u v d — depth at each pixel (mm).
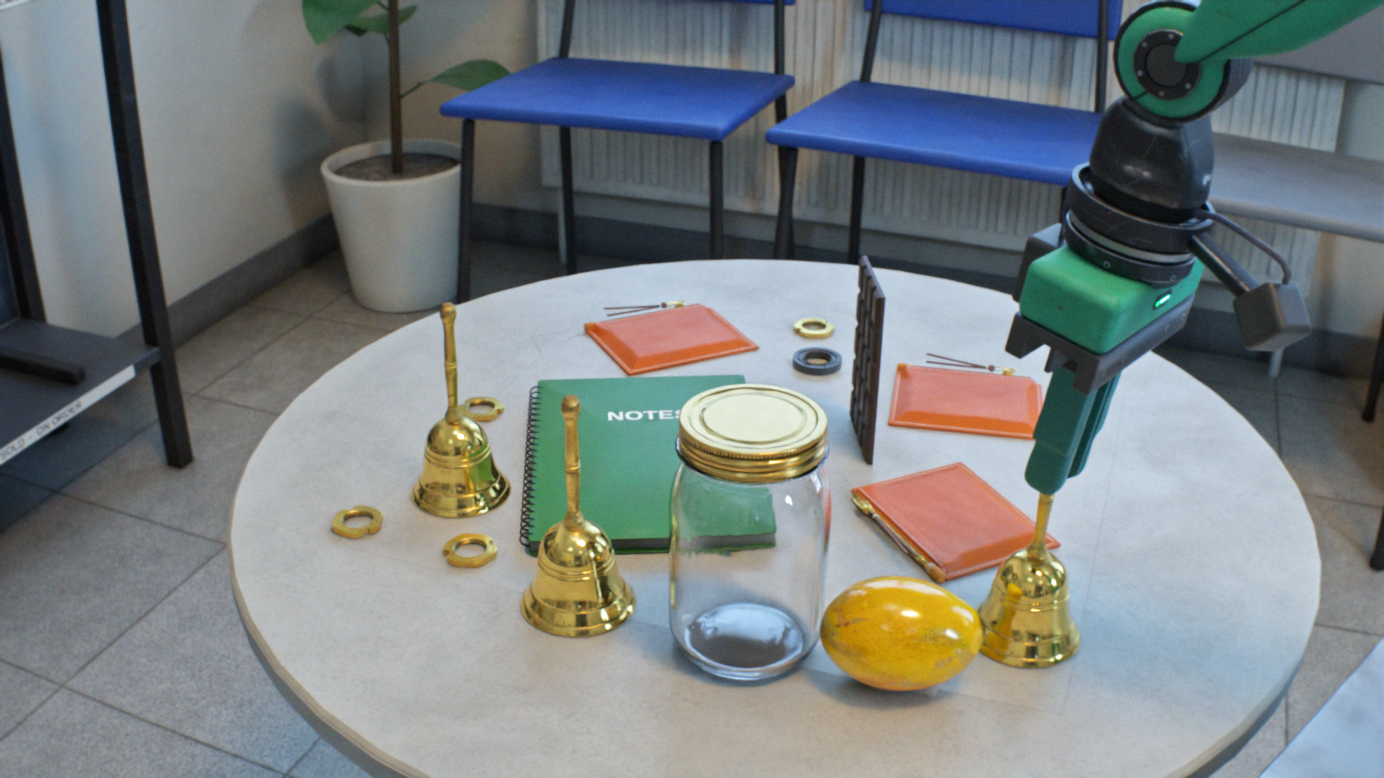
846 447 899
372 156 2453
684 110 1856
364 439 906
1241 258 2081
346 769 1334
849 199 2296
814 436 630
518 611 733
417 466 874
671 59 2306
